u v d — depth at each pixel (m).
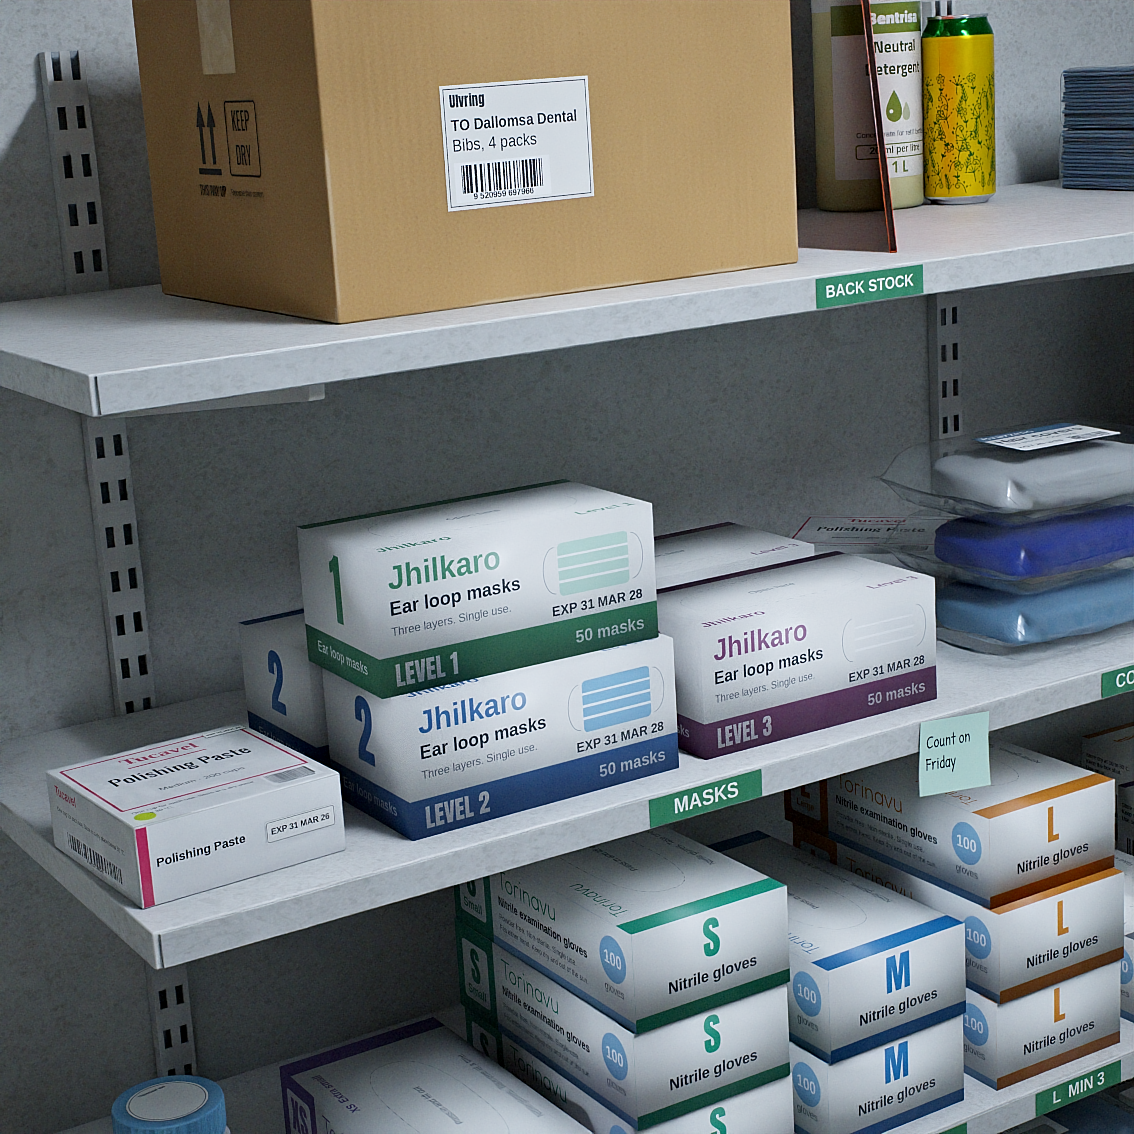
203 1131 1.358
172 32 1.312
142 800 1.193
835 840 1.638
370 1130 1.381
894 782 1.563
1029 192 1.780
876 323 1.836
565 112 1.245
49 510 1.475
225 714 1.501
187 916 1.150
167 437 1.512
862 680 1.401
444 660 1.242
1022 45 1.868
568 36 1.238
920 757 1.398
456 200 1.216
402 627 1.224
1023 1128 1.711
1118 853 1.757
